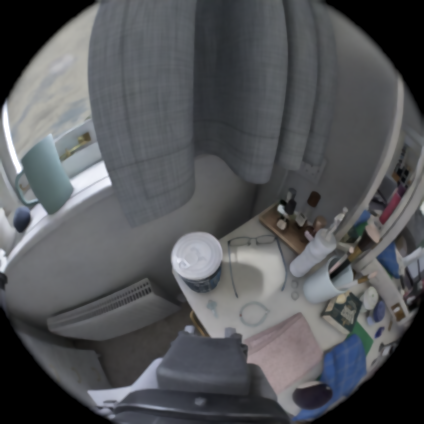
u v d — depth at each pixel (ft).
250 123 0.451
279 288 0.865
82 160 0.853
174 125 0.321
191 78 0.289
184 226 1.477
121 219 0.976
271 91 0.337
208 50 0.405
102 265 1.077
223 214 1.779
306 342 0.489
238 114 0.479
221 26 0.272
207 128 0.725
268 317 0.727
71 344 1.160
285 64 0.264
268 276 0.944
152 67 0.190
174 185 0.438
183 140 0.373
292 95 0.446
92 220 0.810
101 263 1.057
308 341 0.488
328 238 0.623
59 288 0.781
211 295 0.879
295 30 0.182
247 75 0.337
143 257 1.376
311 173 1.085
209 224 1.729
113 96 0.198
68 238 0.716
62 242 0.684
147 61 0.174
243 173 0.614
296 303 0.757
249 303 0.805
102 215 0.850
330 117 0.501
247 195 1.854
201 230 1.705
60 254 0.700
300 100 0.438
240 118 0.479
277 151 0.691
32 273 0.458
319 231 0.674
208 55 0.427
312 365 0.336
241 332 0.677
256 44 0.230
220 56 0.406
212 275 0.675
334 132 0.731
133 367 1.467
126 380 1.100
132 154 0.307
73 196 0.630
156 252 1.456
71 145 0.757
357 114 0.470
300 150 0.609
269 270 0.977
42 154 0.343
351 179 0.754
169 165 0.383
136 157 0.317
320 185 1.067
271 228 1.188
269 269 0.983
